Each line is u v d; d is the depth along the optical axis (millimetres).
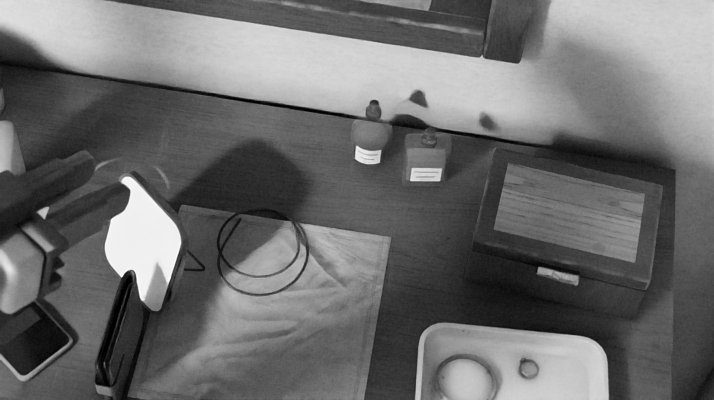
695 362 2039
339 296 1508
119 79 1689
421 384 1426
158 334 1468
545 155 1638
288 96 1664
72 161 983
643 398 1456
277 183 1593
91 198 960
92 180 1582
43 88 1657
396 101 1639
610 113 1594
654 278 1545
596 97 1575
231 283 1510
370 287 1517
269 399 1430
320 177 1602
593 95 1573
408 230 1565
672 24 1457
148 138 1621
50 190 976
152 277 1457
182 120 1640
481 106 1621
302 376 1448
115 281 1505
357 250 1544
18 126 1621
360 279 1522
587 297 1496
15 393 1420
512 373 1457
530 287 1508
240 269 1521
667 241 1575
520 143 1668
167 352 1456
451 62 1564
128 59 1654
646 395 1458
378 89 1625
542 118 1622
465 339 1474
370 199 1587
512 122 1637
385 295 1513
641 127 1606
